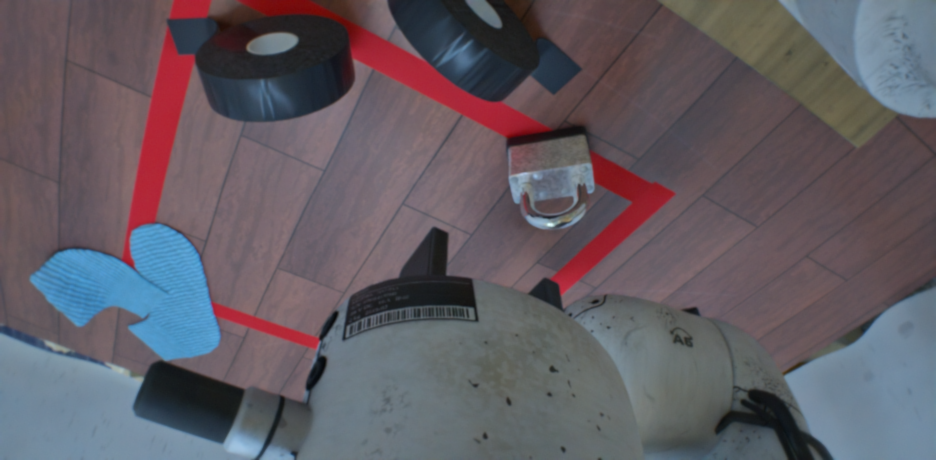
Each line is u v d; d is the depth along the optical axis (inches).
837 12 9.49
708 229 17.21
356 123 14.92
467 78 10.31
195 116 14.89
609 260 18.33
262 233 17.96
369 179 16.25
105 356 23.80
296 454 3.36
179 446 24.59
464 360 3.62
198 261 18.87
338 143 15.39
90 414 22.87
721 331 10.28
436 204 16.85
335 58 11.17
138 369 24.40
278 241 18.20
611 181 16.01
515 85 11.10
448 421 3.25
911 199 16.05
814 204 16.35
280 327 21.54
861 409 19.74
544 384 3.71
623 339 9.15
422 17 9.85
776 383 9.52
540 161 13.99
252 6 12.71
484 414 3.34
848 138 13.96
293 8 12.74
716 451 9.64
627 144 15.11
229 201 17.03
